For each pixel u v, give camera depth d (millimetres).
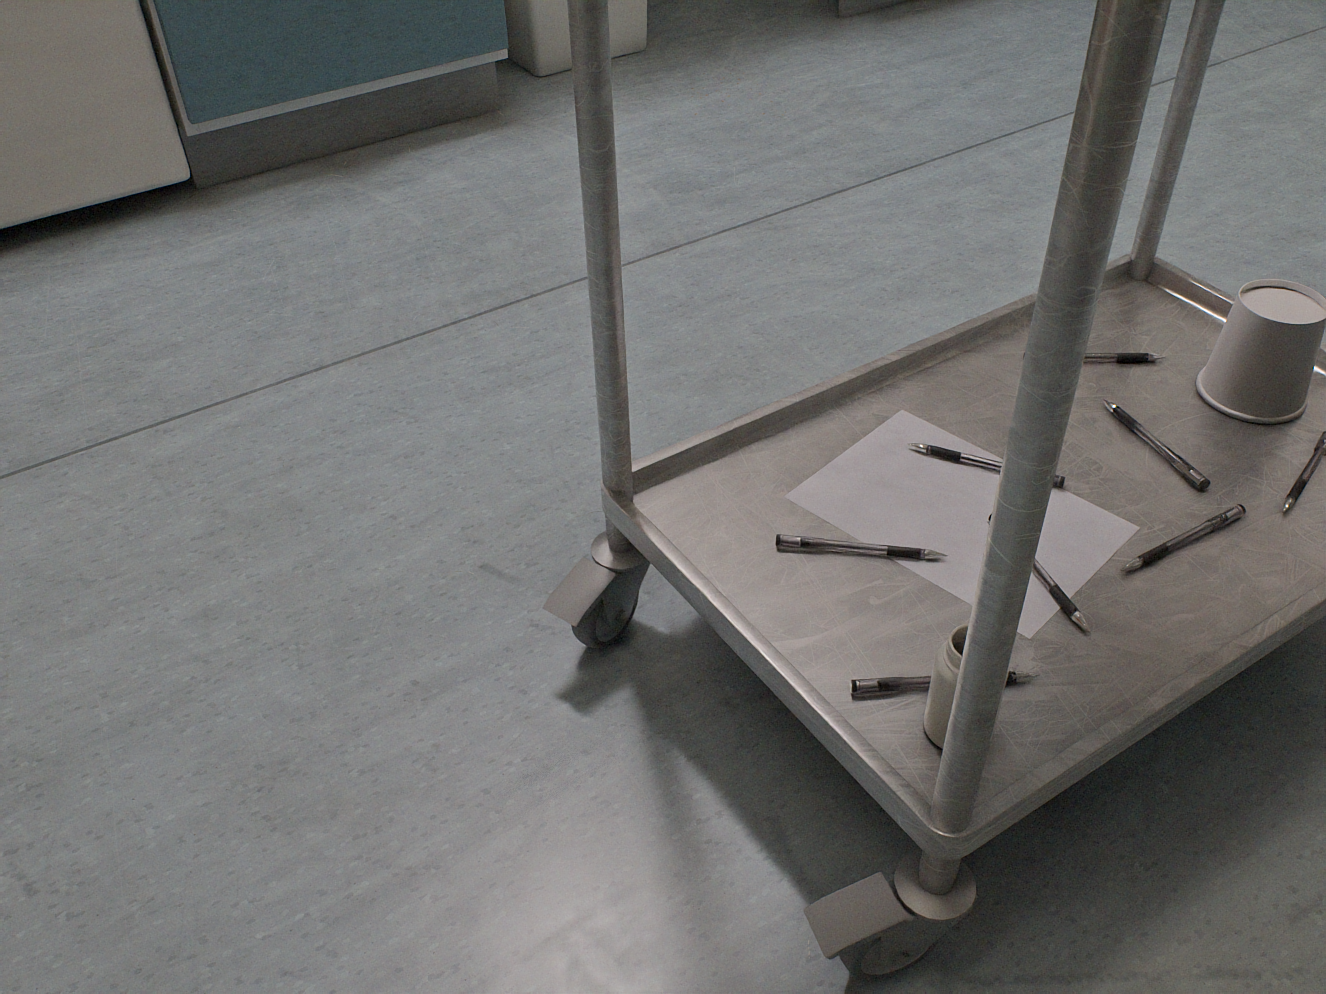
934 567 954
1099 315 1228
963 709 677
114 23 1552
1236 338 1069
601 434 967
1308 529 983
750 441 1077
